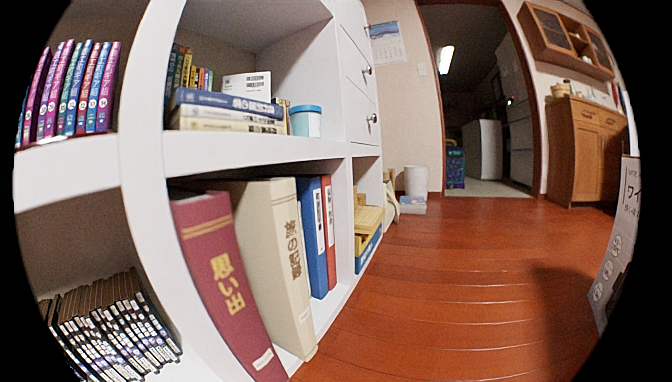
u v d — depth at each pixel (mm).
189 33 270
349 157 410
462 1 877
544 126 758
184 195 152
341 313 382
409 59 1294
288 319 209
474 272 423
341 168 402
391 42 1325
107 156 58
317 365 237
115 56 91
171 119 127
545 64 571
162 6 58
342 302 400
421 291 414
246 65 455
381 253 659
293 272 201
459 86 3904
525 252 401
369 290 459
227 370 115
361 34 550
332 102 386
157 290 83
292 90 432
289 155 228
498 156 1791
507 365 103
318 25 362
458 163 1592
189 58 204
